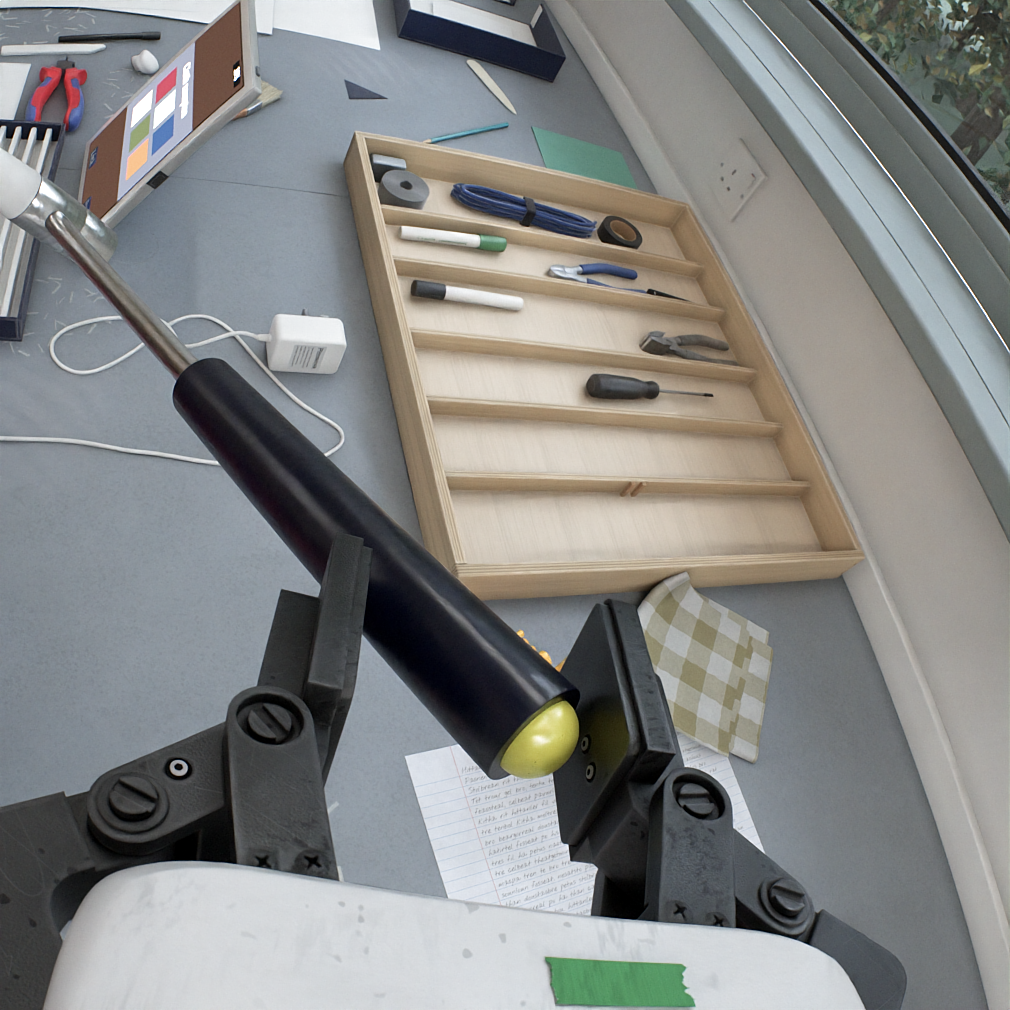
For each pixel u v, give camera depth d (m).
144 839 0.093
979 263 0.870
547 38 1.314
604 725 0.139
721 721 0.737
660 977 0.085
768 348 1.025
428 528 0.704
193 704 0.565
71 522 0.594
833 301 0.944
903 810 0.777
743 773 0.723
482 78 1.196
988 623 0.760
